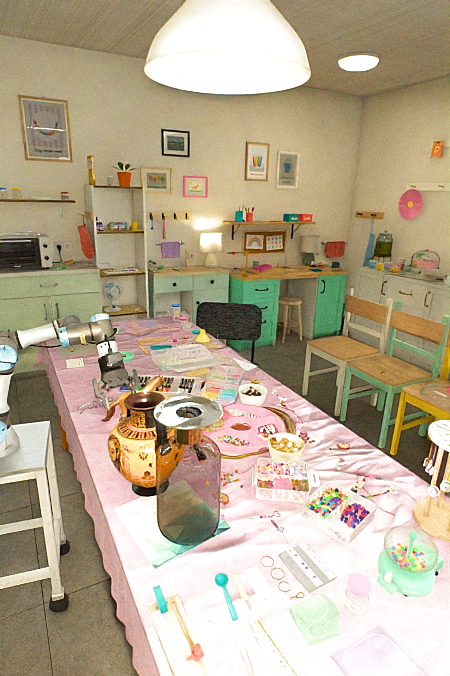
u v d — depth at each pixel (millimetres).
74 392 1686
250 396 1578
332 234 5049
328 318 4710
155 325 2541
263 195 4470
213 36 891
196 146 3989
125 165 3619
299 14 2586
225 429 1399
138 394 1124
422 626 806
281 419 1530
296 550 960
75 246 3772
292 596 859
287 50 934
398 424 2575
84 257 3836
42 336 1374
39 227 3594
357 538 1009
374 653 754
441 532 1016
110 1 2483
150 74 1119
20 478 1384
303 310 4762
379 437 2840
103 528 1110
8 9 2638
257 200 4456
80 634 1532
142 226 3705
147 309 3912
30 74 3242
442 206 4019
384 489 1180
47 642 1502
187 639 762
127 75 3545
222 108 3991
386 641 775
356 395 3023
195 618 809
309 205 4773
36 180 3477
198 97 3861
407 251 4430
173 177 3980
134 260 4032
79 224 3731
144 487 1137
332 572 907
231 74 1251
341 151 4746
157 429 1017
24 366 3461
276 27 922
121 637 1526
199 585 877
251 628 791
